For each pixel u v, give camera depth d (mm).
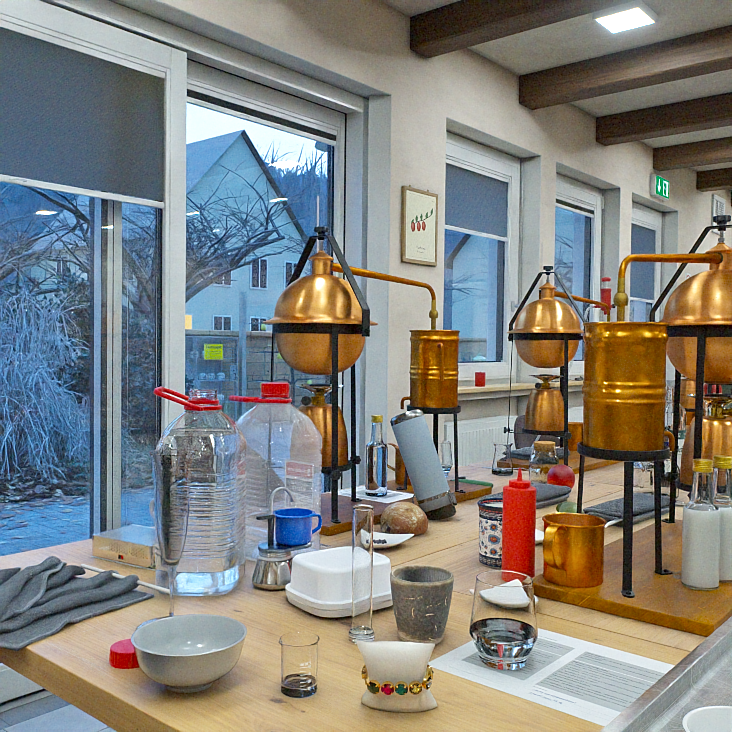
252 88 3278
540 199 4724
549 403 2509
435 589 1010
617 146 5562
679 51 3906
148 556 1365
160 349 2887
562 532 1228
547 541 1185
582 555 1222
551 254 4848
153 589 1254
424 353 2012
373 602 1142
